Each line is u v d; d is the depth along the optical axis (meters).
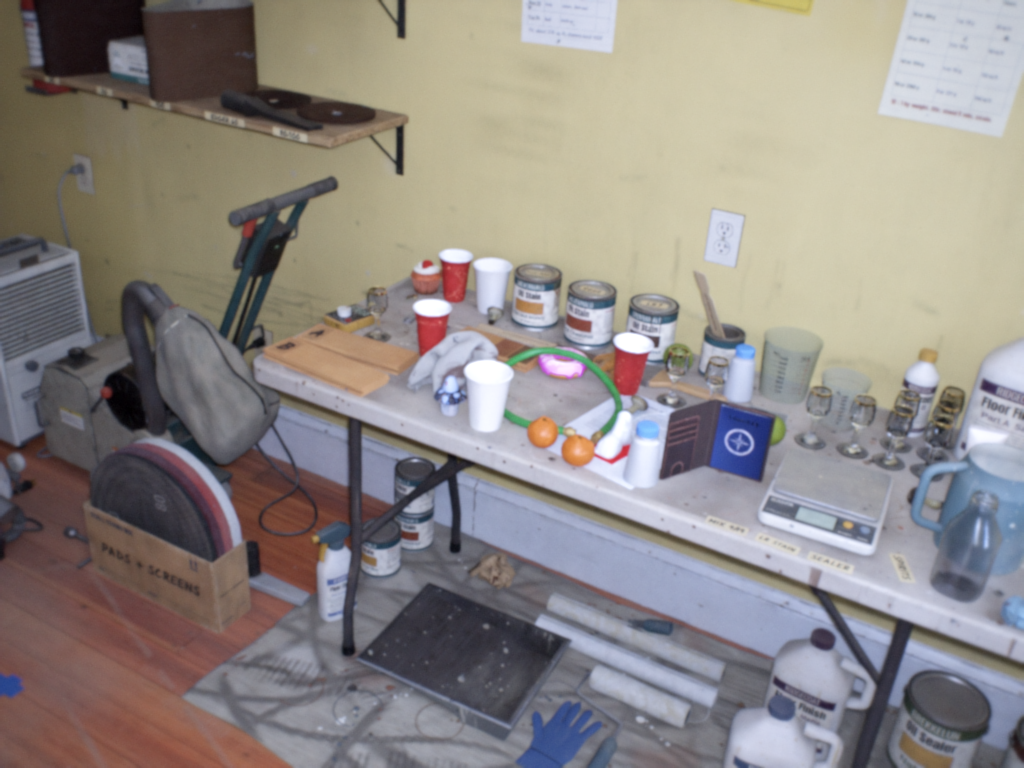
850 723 2.270
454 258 2.375
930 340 1.982
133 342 2.500
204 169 2.782
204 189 2.812
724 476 1.776
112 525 2.435
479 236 2.416
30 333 2.924
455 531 2.688
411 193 2.466
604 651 2.368
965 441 1.846
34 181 3.170
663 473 1.742
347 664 2.330
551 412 1.937
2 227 3.347
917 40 1.787
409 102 2.366
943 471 1.557
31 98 3.023
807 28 1.871
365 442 2.863
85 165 3.013
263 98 2.398
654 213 2.168
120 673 2.262
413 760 2.098
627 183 2.172
